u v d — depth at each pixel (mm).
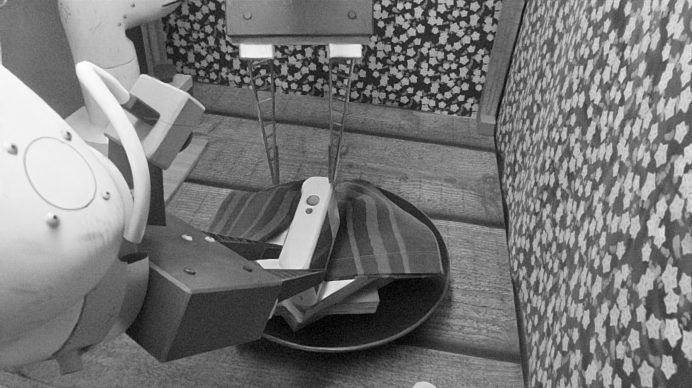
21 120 151
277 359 538
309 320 546
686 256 277
